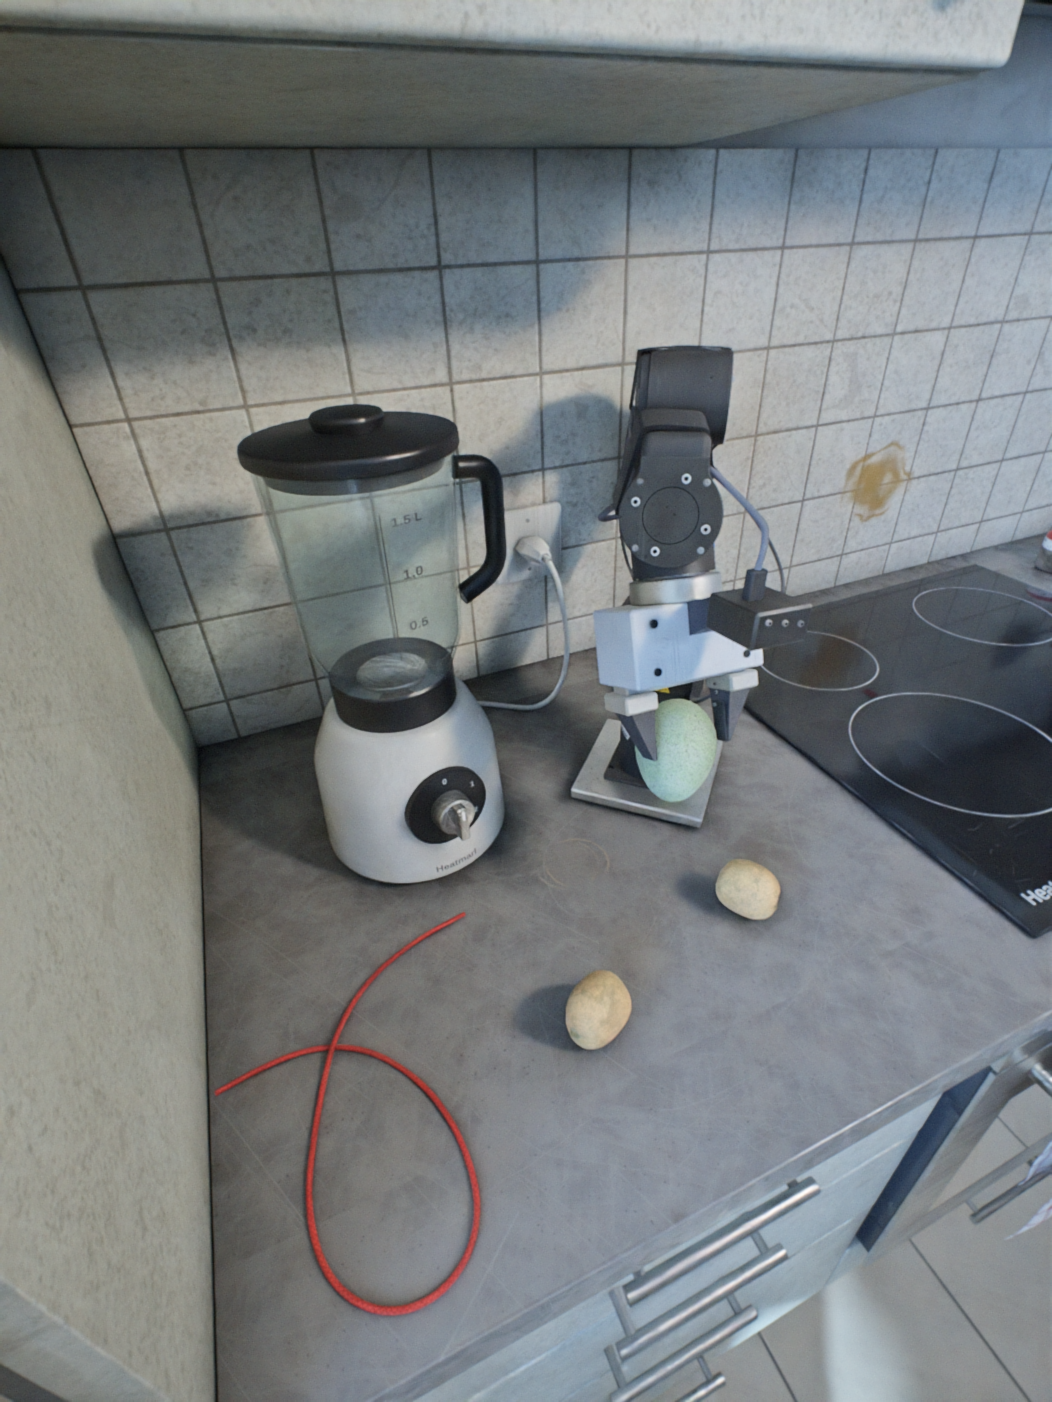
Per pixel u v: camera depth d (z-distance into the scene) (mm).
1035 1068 628
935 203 797
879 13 351
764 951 529
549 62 328
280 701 791
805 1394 963
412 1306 357
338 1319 356
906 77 399
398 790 536
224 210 549
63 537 477
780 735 750
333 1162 418
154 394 593
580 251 671
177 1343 310
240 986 522
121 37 265
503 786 703
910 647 890
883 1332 1014
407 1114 440
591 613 905
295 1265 376
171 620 696
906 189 774
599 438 781
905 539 1076
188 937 519
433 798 544
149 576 666
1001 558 1130
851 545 1035
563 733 775
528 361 705
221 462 641
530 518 788
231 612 716
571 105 433
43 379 541
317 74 329
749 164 692
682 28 320
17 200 500
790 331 808
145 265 547
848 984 503
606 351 732
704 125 535
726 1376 982
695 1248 455
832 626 946
